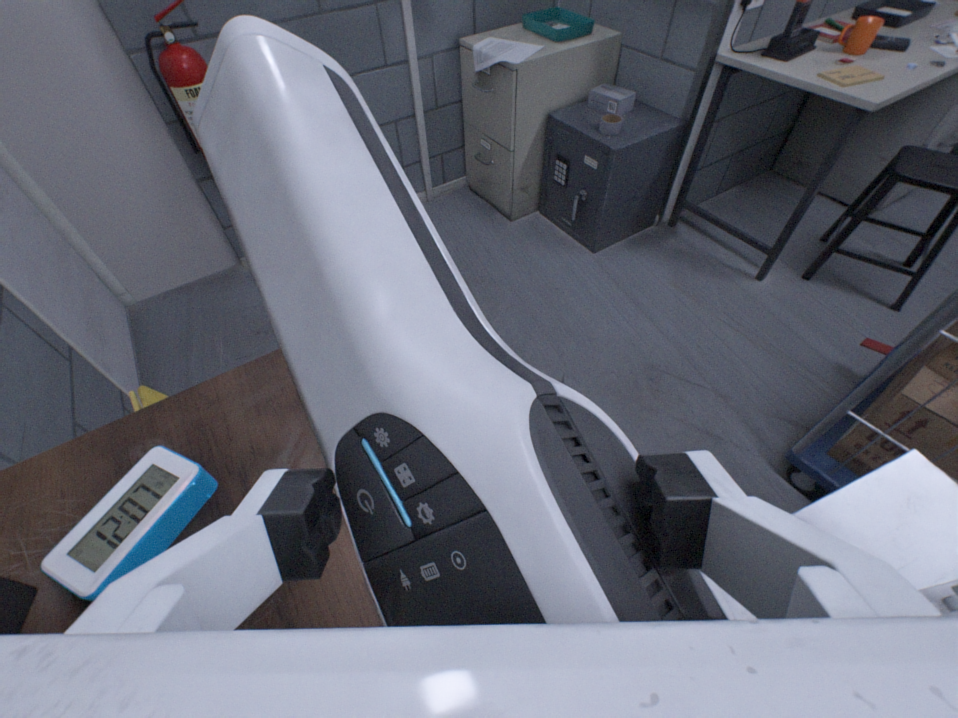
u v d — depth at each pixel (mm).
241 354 1809
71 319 1451
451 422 87
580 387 1634
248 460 504
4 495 491
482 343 103
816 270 1890
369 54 1852
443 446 86
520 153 2047
